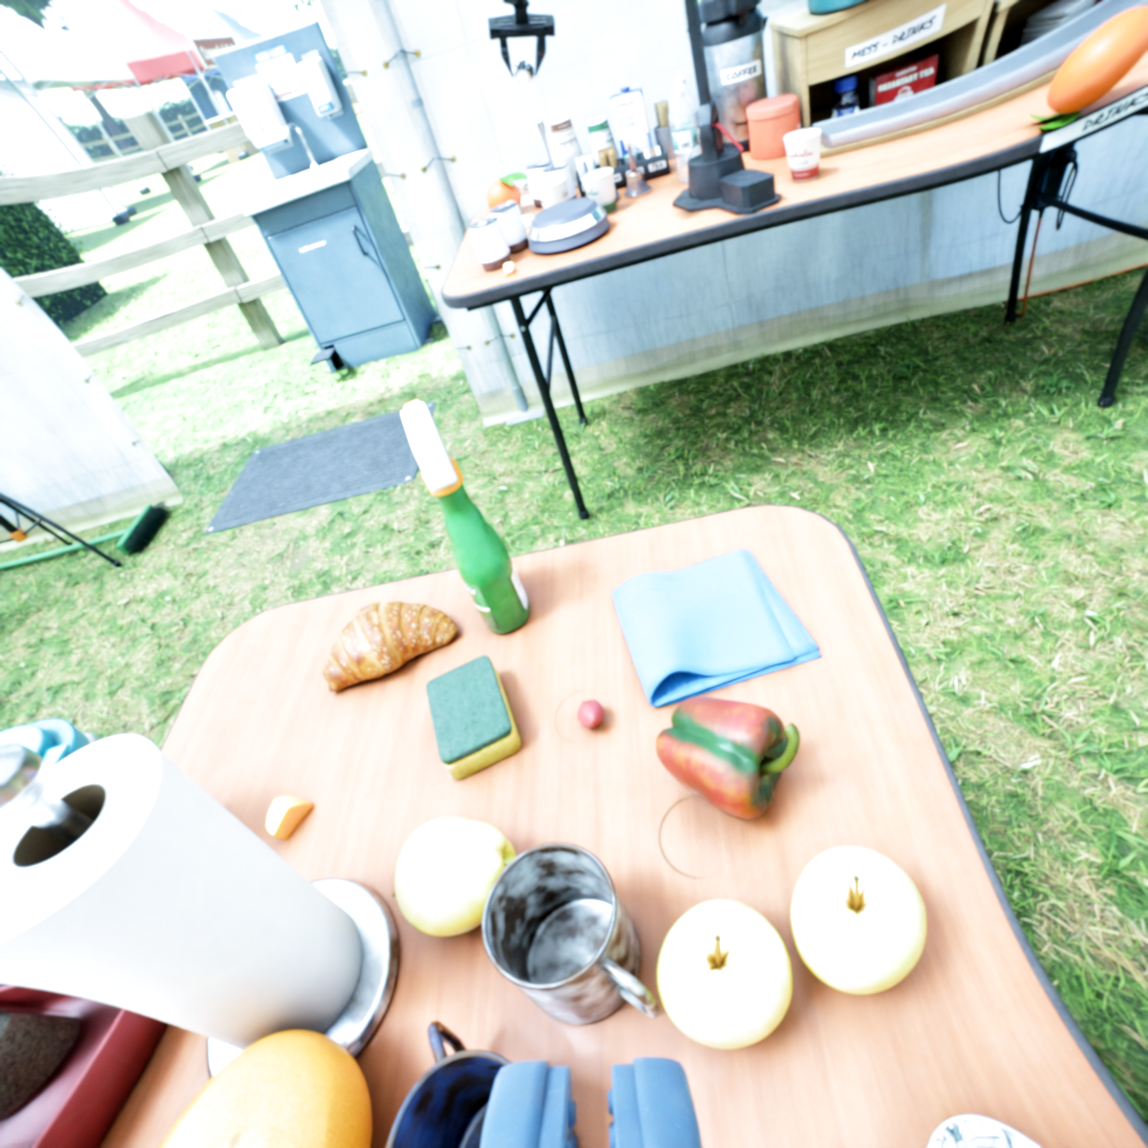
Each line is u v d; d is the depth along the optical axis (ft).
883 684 1.749
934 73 5.316
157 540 8.826
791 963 1.344
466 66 6.218
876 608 1.931
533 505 7.054
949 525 5.333
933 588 4.935
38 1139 1.398
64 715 6.627
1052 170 6.184
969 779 3.872
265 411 11.088
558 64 6.216
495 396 8.468
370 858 1.780
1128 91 4.215
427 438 1.835
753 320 7.843
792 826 1.549
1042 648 4.336
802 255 7.359
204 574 7.852
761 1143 1.159
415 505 7.703
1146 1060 2.968
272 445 9.968
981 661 4.362
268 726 2.240
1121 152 6.750
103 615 7.830
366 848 1.805
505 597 2.154
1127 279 7.179
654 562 2.316
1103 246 7.257
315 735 2.155
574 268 4.805
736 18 5.171
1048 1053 1.165
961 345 7.113
